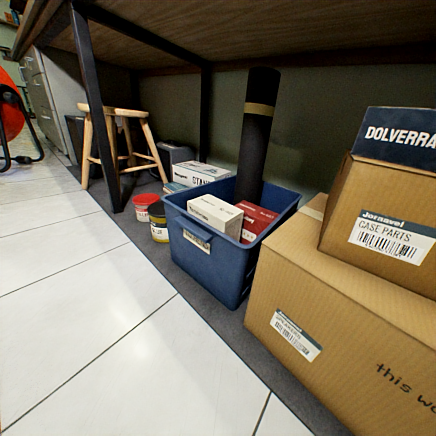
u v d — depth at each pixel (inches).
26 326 13.14
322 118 25.12
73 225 24.84
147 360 12.48
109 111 27.40
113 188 27.20
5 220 23.62
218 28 20.46
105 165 25.23
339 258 10.60
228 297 15.84
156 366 12.25
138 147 48.22
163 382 11.54
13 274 16.78
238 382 12.08
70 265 18.77
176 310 16.10
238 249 12.76
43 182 35.68
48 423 9.19
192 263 18.02
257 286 12.79
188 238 16.66
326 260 10.47
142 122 33.76
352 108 22.60
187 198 20.69
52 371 11.14
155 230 23.02
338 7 14.03
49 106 40.91
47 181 36.35
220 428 10.03
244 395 11.50
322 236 10.78
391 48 18.24
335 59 21.56
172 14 18.82
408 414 7.73
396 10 13.17
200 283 18.41
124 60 40.65
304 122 26.81
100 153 24.43
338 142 24.69
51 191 32.77
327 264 10.16
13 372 10.75
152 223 22.67
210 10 17.18
